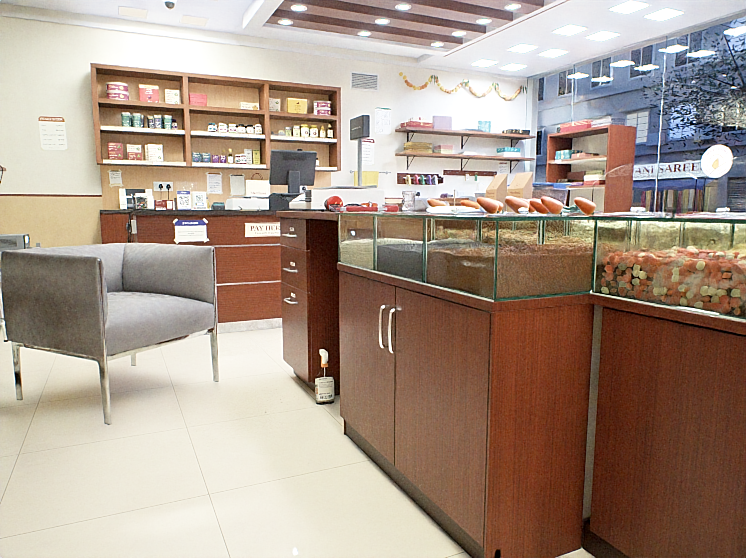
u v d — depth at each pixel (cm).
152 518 165.3
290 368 318.9
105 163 505.2
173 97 537.9
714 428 112.5
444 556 147.5
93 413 249.2
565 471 144.5
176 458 204.8
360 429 204.9
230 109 545.9
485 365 132.0
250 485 185.0
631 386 130.3
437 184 671.6
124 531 158.7
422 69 659.4
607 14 487.9
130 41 525.2
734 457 109.1
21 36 488.7
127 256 299.3
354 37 541.1
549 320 135.6
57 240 519.9
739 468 108.3
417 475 166.4
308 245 257.7
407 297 165.7
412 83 656.1
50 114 505.1
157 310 259.2
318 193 262.2
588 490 150.6
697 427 115.8
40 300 244.8
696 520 117.2
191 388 283.7
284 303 296.6
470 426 139.2
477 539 139.3
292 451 210.7
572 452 144.7
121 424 236.7
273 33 563.1
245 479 189.1
